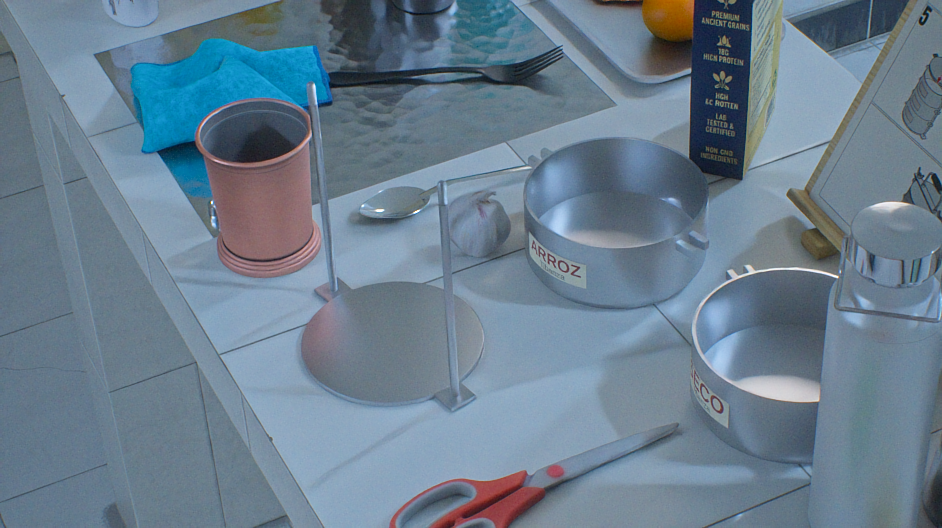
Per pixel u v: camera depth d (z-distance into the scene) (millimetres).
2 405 2708
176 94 1561
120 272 2173
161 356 2270
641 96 1618
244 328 1407
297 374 1366
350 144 1581
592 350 1373
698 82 1477
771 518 1240
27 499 2563
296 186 1417
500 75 1646
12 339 2818
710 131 1501
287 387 1356
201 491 2424
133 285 2192
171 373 2292
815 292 1347
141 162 1574
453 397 1336
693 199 1457
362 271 1453
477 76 1651
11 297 2893
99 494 2565
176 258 1474
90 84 1667
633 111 1601
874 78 1428
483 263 1454
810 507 1219
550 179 1470
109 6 1736
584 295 1400
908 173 1389
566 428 1312
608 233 1463
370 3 1751
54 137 2034
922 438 1151
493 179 1536
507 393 1342
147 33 1727
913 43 1400
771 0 1473
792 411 1243
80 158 1663
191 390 2321
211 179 1418
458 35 1703
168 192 1541
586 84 1635
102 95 1653
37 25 1746
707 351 1352
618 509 1252
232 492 2450
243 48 1647
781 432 1256
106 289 2178
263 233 1429
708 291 1418
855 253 1081
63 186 2075
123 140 1599
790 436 1257
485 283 1436
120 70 1682
